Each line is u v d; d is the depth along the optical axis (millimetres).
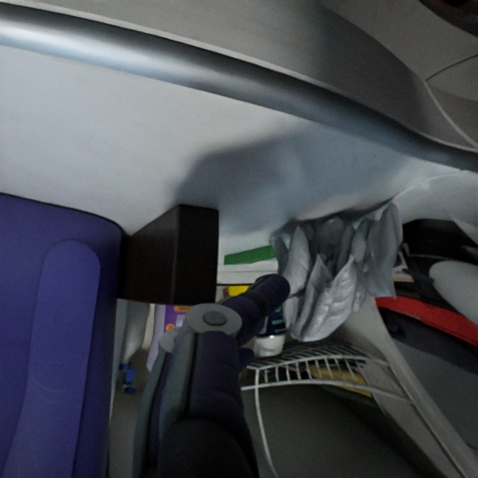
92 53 69
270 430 322
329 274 117
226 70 72
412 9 381
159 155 108
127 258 220
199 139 96
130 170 122
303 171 108
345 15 630
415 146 85
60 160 122
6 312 134
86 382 119
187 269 132
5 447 92
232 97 75
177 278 129
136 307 481
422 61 357
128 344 439
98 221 184
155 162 113
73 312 142
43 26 66
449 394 580
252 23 84
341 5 646
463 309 284
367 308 415
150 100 81
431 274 307
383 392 346
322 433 344
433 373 592
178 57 70
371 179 111
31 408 98
